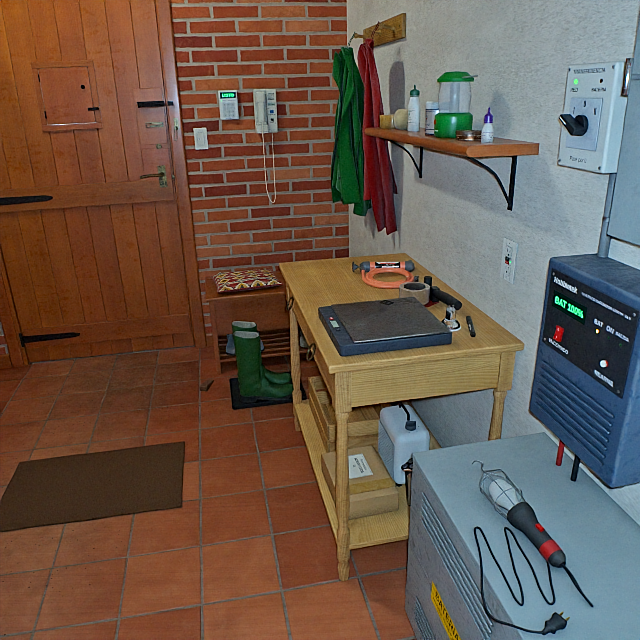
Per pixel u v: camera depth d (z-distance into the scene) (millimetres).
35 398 2889
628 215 929
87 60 2749
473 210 1735
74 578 1772
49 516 2036
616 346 972
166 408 2770
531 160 1391
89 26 2705
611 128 991
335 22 2918
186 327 3381
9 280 3078
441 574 1240
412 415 1967
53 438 2538
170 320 3343
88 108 2822
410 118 1841
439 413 2194
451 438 2097
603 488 1235
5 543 1918
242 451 2419
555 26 1232
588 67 1023
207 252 3238
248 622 1613
